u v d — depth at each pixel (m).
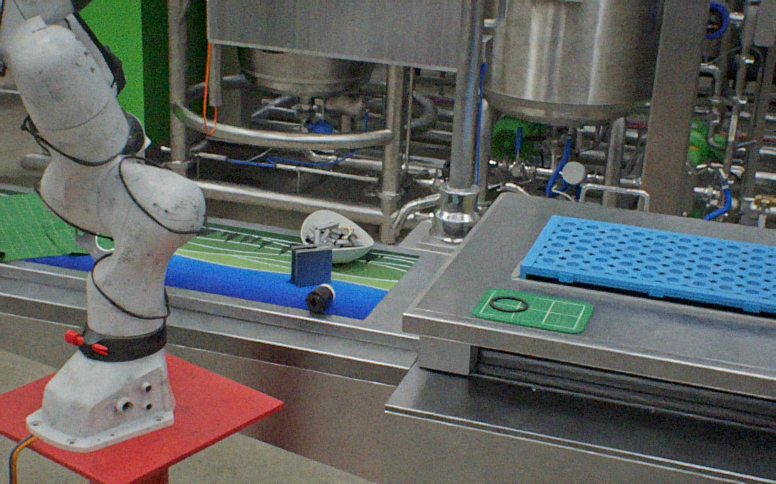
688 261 2.187
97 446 1.808
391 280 2.409
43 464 3.371
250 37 2.755
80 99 1.621
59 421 1.826
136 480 1.745
